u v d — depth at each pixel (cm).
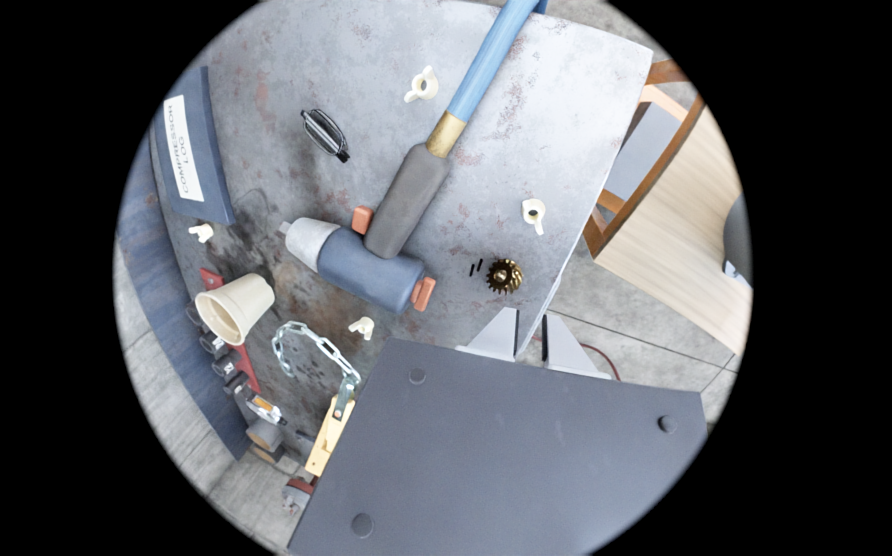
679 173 33.9
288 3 21.9
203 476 74.1
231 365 55.3
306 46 23.8
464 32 20.0
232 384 58.6
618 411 8.6
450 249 30.1
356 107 25.6
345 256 27.6
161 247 45.8
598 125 20.5
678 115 69.4
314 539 6.3
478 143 24.1
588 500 6.8
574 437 8.2
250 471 88.4
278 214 35.2
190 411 66.7
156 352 53.6
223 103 29.5
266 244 38.7
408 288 27.3
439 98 23.1
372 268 27.4
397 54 22.2
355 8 21.1
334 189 30.8
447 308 34.3
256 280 41.6
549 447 8.0
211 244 43.2
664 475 6.8
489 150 24.1
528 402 9.2
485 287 31.1
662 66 46.8
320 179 30.7
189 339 57.4
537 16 18.0
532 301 30.2
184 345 56.3
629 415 8.5
